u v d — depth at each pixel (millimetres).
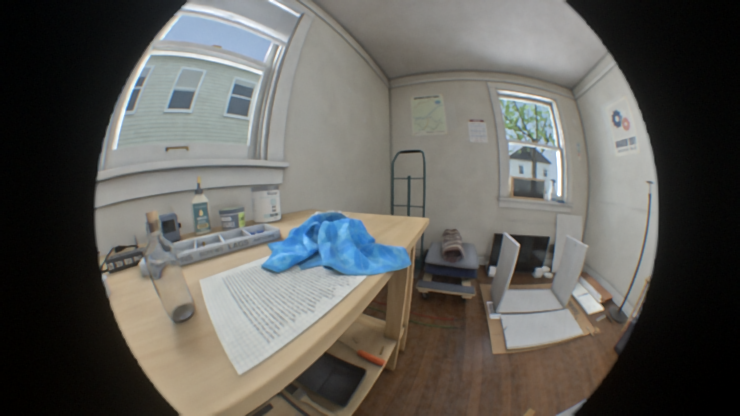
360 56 1112
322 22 590
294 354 70
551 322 459
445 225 1756
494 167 1413
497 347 520
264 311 104
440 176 1708
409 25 763
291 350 73
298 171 776
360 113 1252
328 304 130
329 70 825
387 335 529
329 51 766
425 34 854
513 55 706
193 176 297
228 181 436
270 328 87
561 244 997
